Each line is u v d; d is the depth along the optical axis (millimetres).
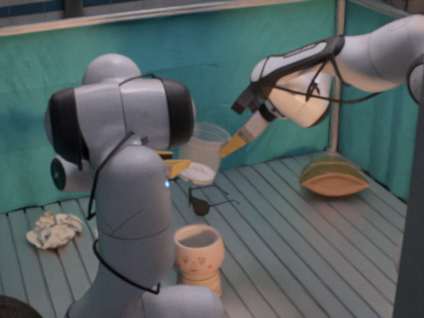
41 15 2833
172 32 2074
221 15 2107
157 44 2072
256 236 1946
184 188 2225
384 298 1679
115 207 888
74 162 935
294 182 2245
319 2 2218
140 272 926
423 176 729
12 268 1821
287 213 2061
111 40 2011
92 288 983
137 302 996
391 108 2101
